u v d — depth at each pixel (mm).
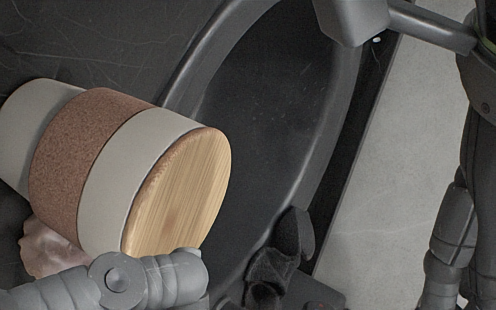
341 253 1060
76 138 355
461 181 285
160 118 360
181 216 382
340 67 823
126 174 343
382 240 1020
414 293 1030
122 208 344
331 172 992
